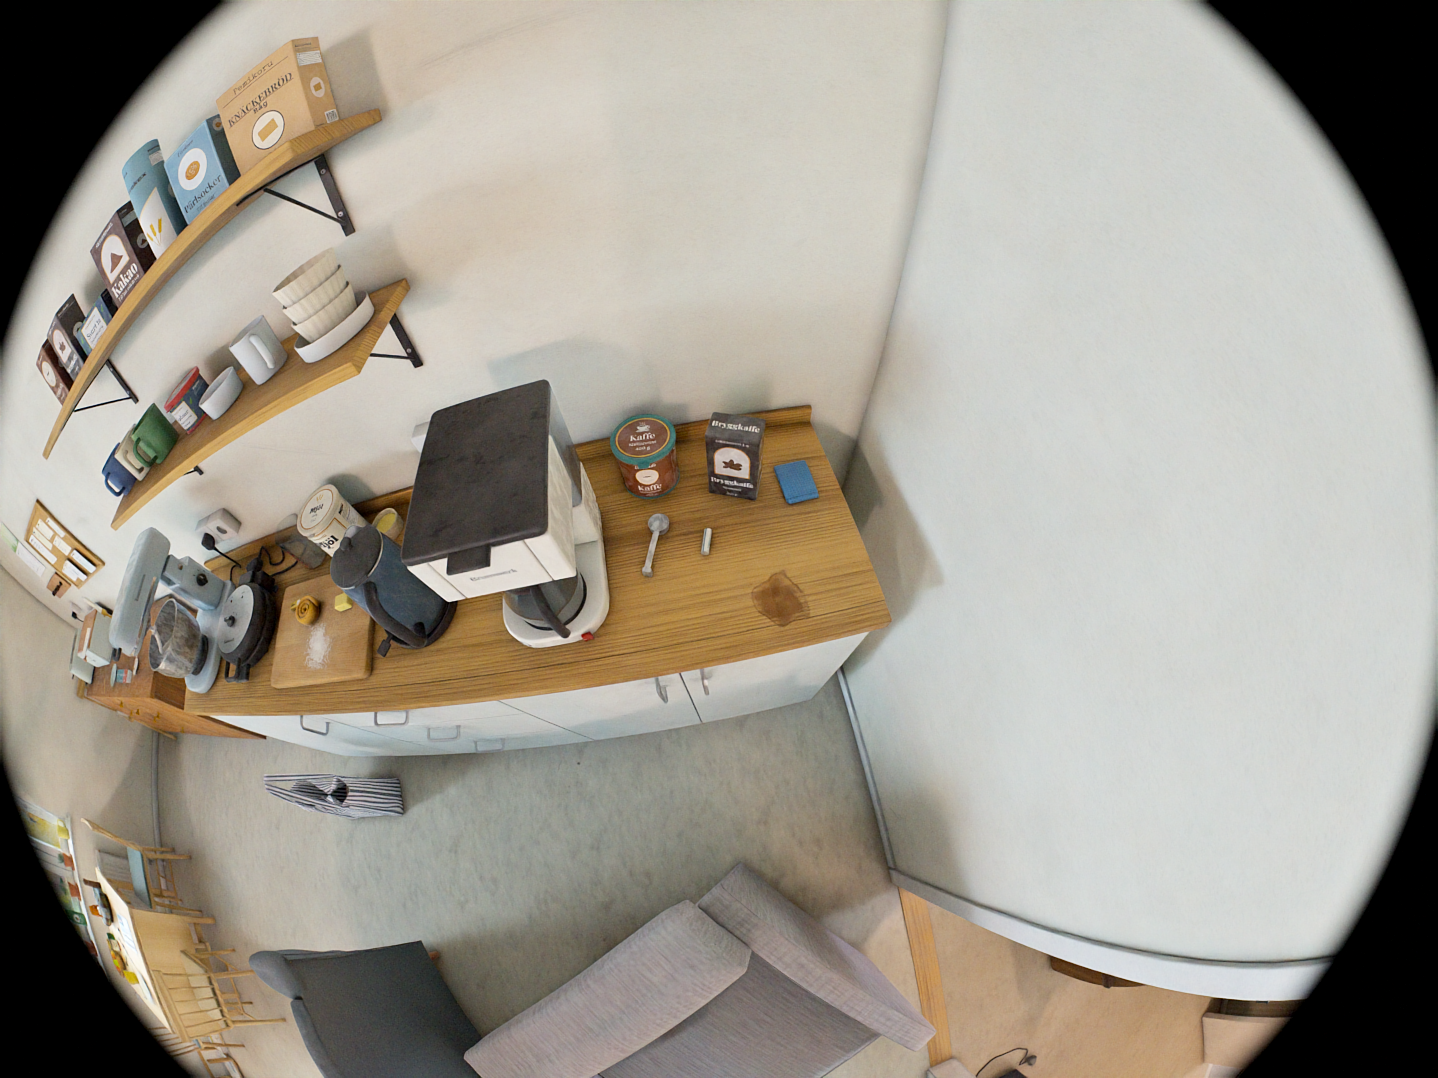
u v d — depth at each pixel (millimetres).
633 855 1286
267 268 363
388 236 431
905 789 1087
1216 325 182
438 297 550
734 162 476
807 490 863
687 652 727
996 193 384
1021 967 923
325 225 365
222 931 734
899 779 1126
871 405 953
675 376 816
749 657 738
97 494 390
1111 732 392
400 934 1045
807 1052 600
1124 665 376
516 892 1199
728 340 765
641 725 1264
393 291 475
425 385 683
